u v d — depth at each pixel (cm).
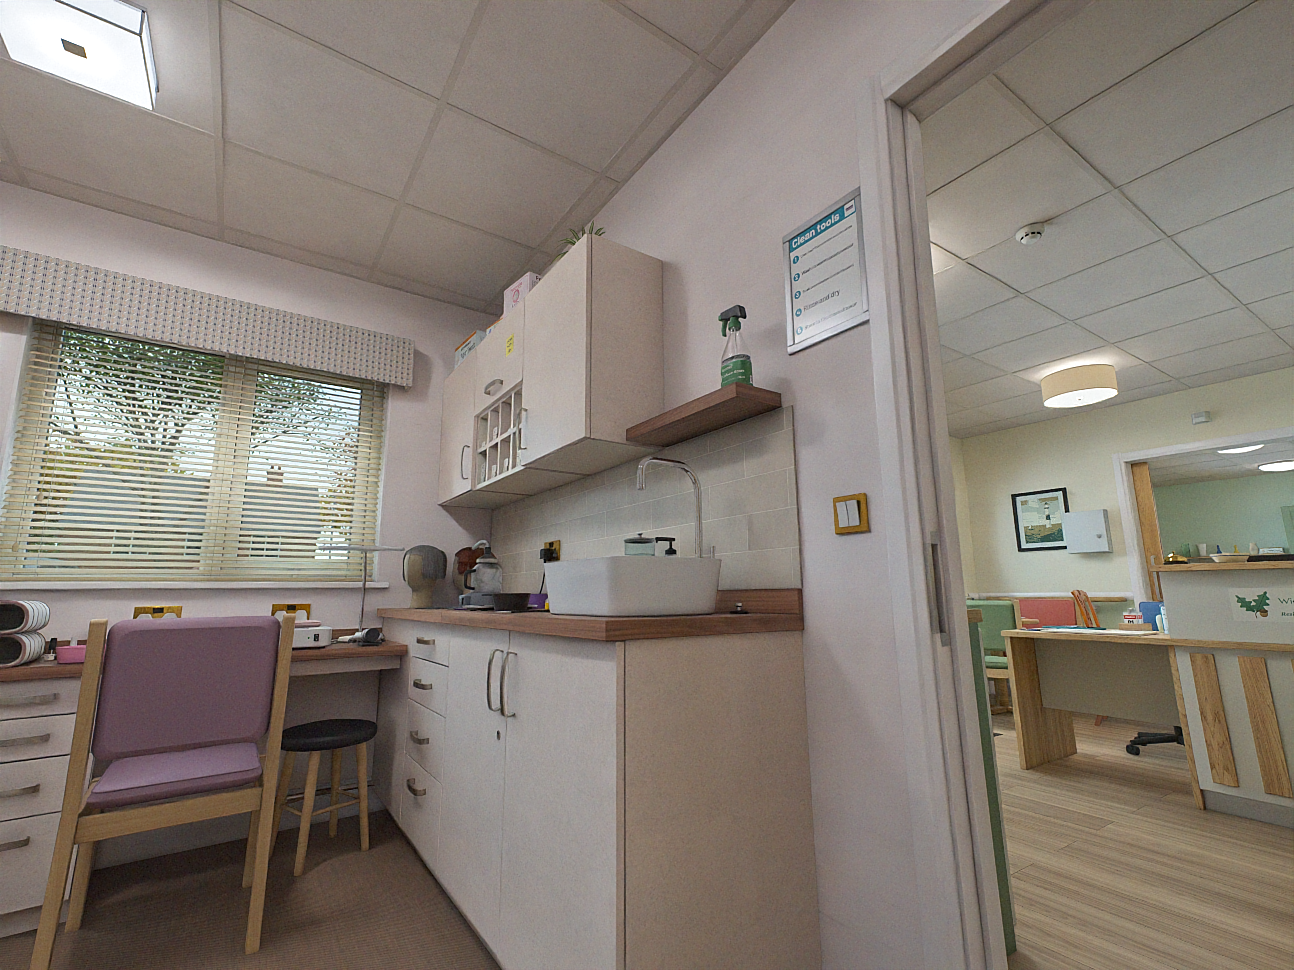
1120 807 273.2
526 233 266.9
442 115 202.5
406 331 313.6
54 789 183.8
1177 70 190.4
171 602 243.9
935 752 112.4
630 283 197.7
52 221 241.9
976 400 502.8
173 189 239.4
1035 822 254.3
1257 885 203.1
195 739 167.9
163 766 177.8
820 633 137.7
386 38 175.4
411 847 231.8
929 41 127.1
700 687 122.4
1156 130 214.1
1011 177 235.5
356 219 257.2
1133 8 170.3
